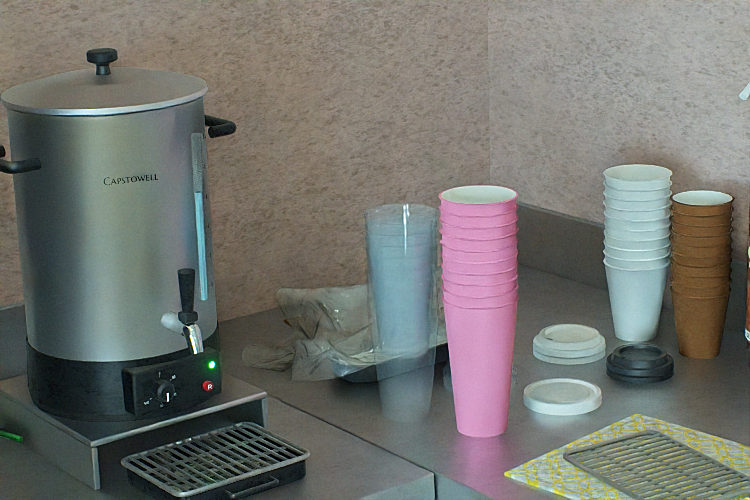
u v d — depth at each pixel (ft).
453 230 6.753
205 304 6.870
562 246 8.983
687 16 8.065
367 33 8.721
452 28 9.049
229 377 7.178
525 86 9.050
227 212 8.426
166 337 6.721
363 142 8.845
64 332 6.687
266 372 7.799
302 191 8.674
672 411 7.191
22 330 7.818
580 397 7.263
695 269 7.636
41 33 7.639
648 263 7.886
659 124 8.340
